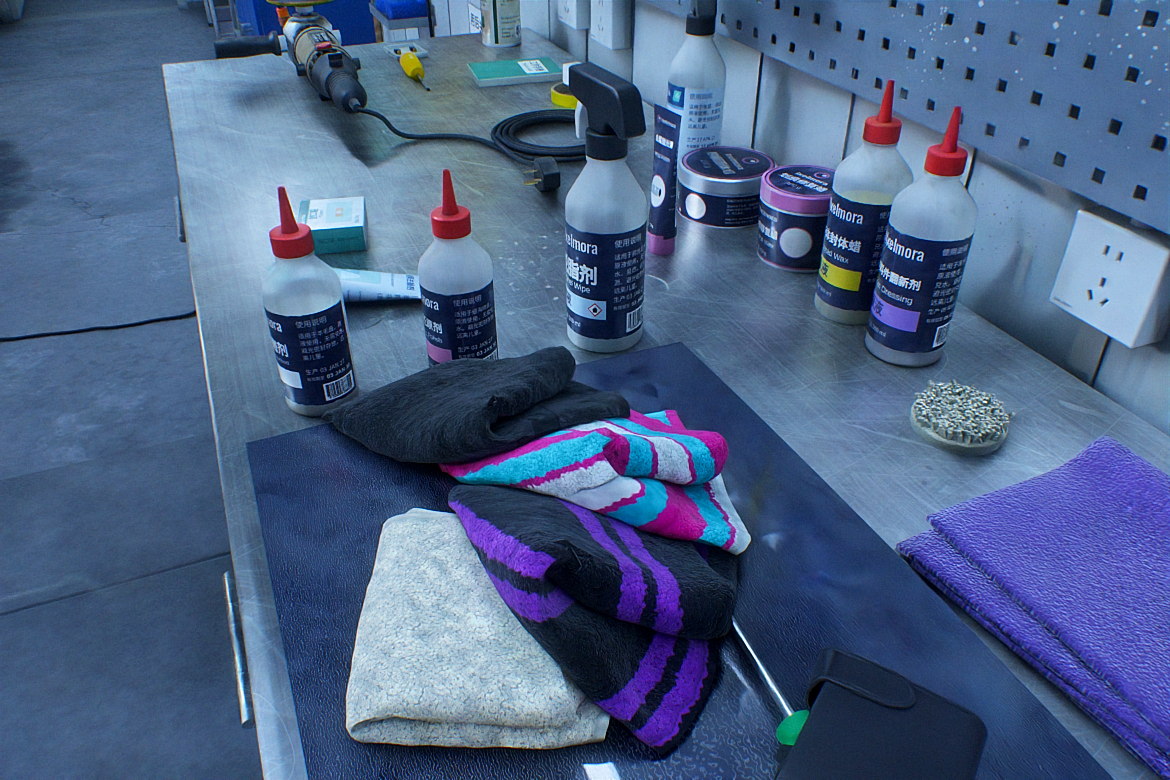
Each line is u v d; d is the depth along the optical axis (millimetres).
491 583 486
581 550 446
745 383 784
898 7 851
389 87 1507
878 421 738
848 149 1045
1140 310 704
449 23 2464
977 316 878
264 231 1043
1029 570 572
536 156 1220
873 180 785
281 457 632
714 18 1071
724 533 518
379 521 573
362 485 603
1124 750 492
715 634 464
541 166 1112
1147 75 644
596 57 1624
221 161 1228
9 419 2265
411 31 2891
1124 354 767
